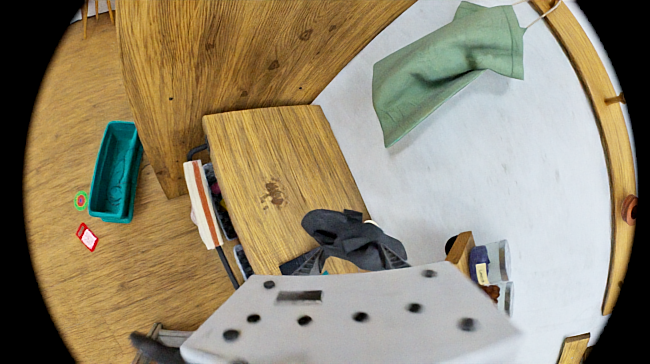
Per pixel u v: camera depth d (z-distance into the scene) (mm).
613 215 120
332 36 387
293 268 431
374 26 389
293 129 553
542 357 233
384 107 419
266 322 66
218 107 460
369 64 482
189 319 744
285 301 81
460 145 384
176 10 163
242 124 466
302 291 89
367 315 65
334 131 650
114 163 695
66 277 347
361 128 570
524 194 297
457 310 57
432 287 77
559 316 220
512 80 254
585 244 183
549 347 223
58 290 275
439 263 98
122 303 547
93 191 513
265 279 104
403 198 534
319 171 563
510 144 299
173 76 281
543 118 230
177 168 637
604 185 139
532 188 281
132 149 676
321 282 98
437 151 429
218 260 946
